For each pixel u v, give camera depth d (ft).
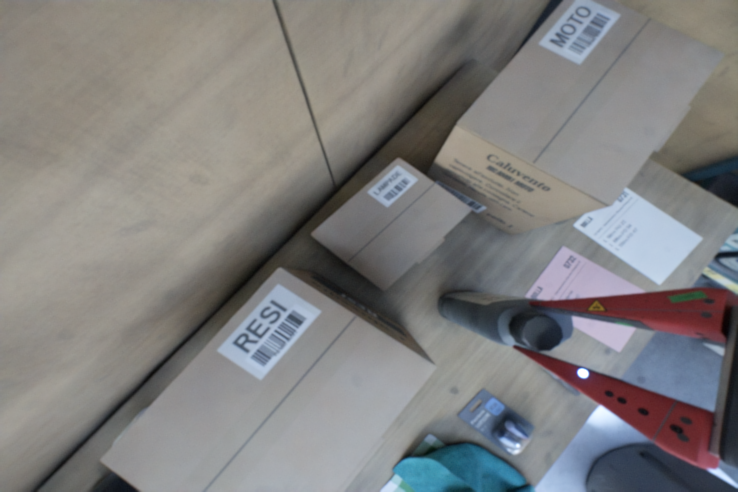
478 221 1.615
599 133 0.989
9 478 1.149
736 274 2.658
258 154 0.855
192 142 0.635
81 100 0.423
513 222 1.442
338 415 0.853
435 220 1.211
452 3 1.109
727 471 3.961
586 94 1.011
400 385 0.866
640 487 1.683
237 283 1.558
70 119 0.430
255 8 0.524
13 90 0.361
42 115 0.401
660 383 4.129
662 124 0.995
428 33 1.138
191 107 0.570
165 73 0.486
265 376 0.869
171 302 1.119
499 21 1.764
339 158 1.377
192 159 0.671
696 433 0.448
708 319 0.505
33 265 0.556
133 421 1.319
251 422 0.850
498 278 1.568
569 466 1.910
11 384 0.755
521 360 1.505
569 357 1.508
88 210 0.561
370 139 1.519
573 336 1.524
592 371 0.619
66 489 1.410
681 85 1.017
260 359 0.876
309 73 0.767
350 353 0.880
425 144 1.683
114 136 0.497
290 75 0.718
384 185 1.234
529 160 0.974
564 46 1.039
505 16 1.785
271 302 0.902
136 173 0.583
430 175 1.465
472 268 1.576
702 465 0.441
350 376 0.870
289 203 1.306
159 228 0.756
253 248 1.367
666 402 0.494
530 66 1.027
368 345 0.883
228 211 0.957
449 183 1.432
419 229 1.206
